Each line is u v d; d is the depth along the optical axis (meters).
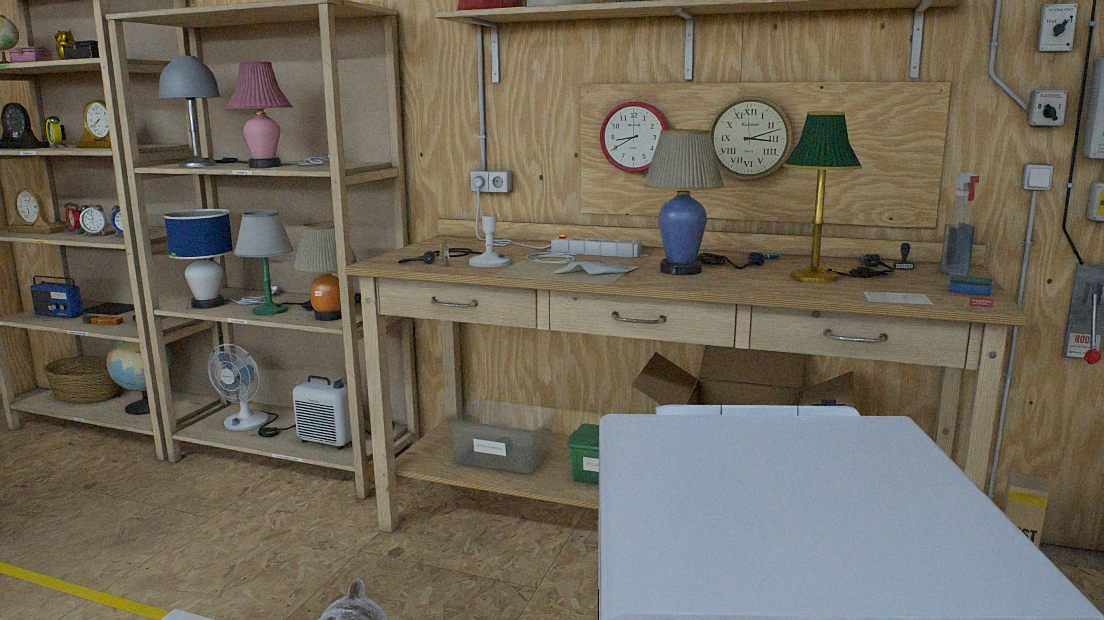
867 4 2.091
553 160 2.621
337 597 2.175
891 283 2.025
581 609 2.119
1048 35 2.030
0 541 2.442
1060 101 2.049
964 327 1.790
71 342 3.567
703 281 2.062
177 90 2.607
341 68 2.780
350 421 2.655
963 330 1.792
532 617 2.088
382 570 2.303
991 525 0.550
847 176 2.313
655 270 2.201
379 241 2.901
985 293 1.889
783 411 0.749
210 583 2.236
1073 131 2.098
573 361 2.778
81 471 2.927
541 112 2.595
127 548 2.412
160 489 2.791
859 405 2.478
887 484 0.613
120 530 2.516
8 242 3.604
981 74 2.141
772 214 2.413
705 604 0.468
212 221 2.759
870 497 0.593
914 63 2.179
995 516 0.562
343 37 2.747
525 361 2.843
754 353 2.495
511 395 2.897
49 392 3.413
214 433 2.981
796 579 0.492
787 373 2.412
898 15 2.174
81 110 3.241
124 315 3.228
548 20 2.501
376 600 2.162
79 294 3.203
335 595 2.184
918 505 0.580
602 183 2.571
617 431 0.719
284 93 2.884
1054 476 2.329
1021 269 2.225
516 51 2.572
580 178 2.605
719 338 1.993
